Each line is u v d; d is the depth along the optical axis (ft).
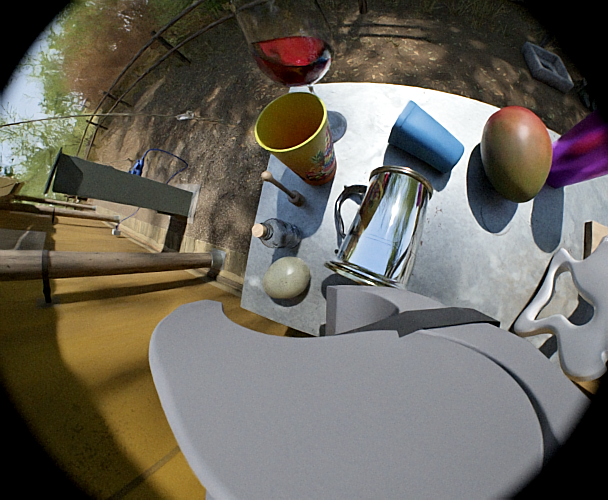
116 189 2.702
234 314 2.845
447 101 0.672
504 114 0.380
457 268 0.672
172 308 2.394
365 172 0.839
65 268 1.209
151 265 2.501
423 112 0.569
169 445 0.594
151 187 3.496
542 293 0.423
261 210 1.028
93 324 1.266
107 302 1.766
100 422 0.467
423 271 0.731
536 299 0.445
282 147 0.759
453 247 0.683
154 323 1.862
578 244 0.348
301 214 0.945
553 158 0.356
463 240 0.666
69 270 1.261
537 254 0.490
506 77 1.848
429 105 0.713
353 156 0.861
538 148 0.296
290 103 0.587
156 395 0.928
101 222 7.628
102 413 0.533
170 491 0.316
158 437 0.610
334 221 0.885
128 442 0.467
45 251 0.998
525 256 0.524
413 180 0.533
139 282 2.755
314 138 0.512
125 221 6.752
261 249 1.017
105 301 1.761
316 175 0.776
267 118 0.607
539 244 0.486
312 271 0.913
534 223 0.501
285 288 0.758
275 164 1.012
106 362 0.949
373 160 0.826
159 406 0.846
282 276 0.756
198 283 3.773
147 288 2.680
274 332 2.554
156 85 7.437
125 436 0.491
